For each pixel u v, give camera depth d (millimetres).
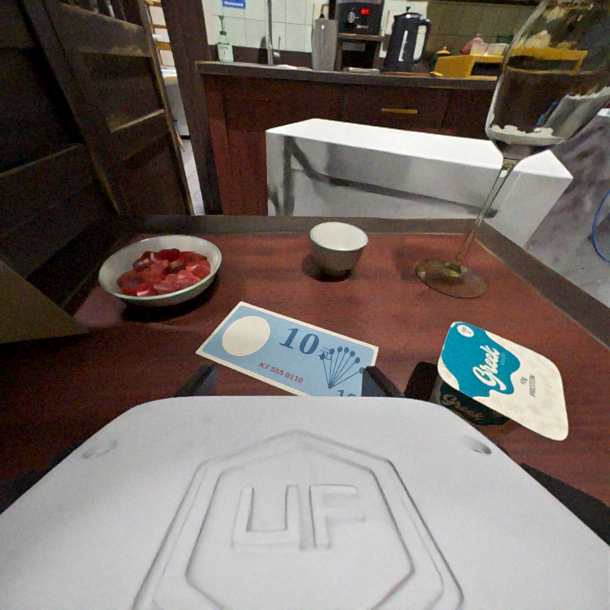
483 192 641
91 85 522
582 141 894
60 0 507
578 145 905
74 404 183
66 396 187
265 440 59
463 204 679
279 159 833
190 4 1373
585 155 878
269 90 1157
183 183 1028
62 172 450
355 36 1268
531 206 616
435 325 259
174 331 236
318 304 273
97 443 58
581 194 874
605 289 958
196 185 2548
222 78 1119
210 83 1125
